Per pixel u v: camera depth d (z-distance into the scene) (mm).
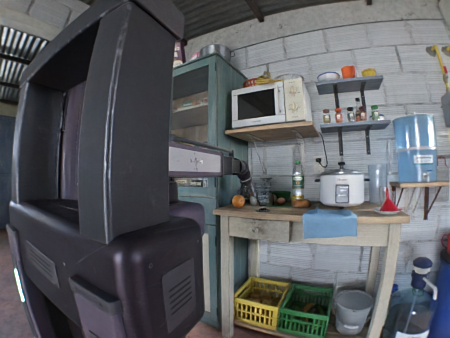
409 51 1008
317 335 859
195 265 256
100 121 184
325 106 1320
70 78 353
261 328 1013
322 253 1274
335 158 1276
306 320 953
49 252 221
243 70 1647
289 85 1099
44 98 363
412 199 1000
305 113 1076
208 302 1182
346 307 855
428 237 923
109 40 193
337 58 1275
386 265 692
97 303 156
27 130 330
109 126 181
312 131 1169
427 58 942
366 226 763
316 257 1292
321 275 1260
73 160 430
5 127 2542
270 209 1065
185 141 649
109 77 184
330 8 1283
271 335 1065
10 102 2494
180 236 234
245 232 1025
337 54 1273
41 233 232
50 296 230
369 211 833
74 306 196
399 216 667
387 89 1104
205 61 1276
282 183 1450
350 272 1169
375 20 1114
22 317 821
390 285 668
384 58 1106
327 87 1196
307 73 1385
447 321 533
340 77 1268
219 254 1186
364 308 808
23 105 318
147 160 228
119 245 169
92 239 182
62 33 253
